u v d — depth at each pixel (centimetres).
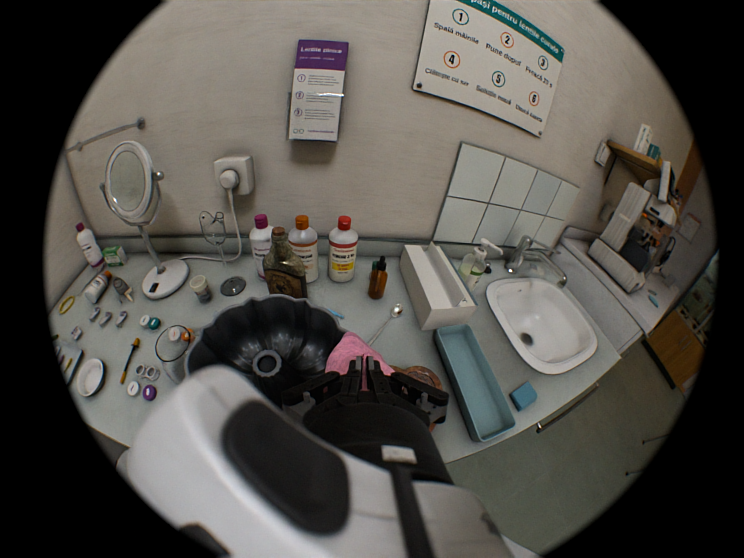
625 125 43.4
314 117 35.9
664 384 85.6
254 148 40.3
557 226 70.5
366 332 43.1
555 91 38.4
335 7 24.3
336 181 49.6
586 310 61.8
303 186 48.7
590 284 61.1
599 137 47.5
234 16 20.3
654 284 63.0
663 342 104.6
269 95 33.9
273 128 38.7
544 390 34.5
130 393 18.1
